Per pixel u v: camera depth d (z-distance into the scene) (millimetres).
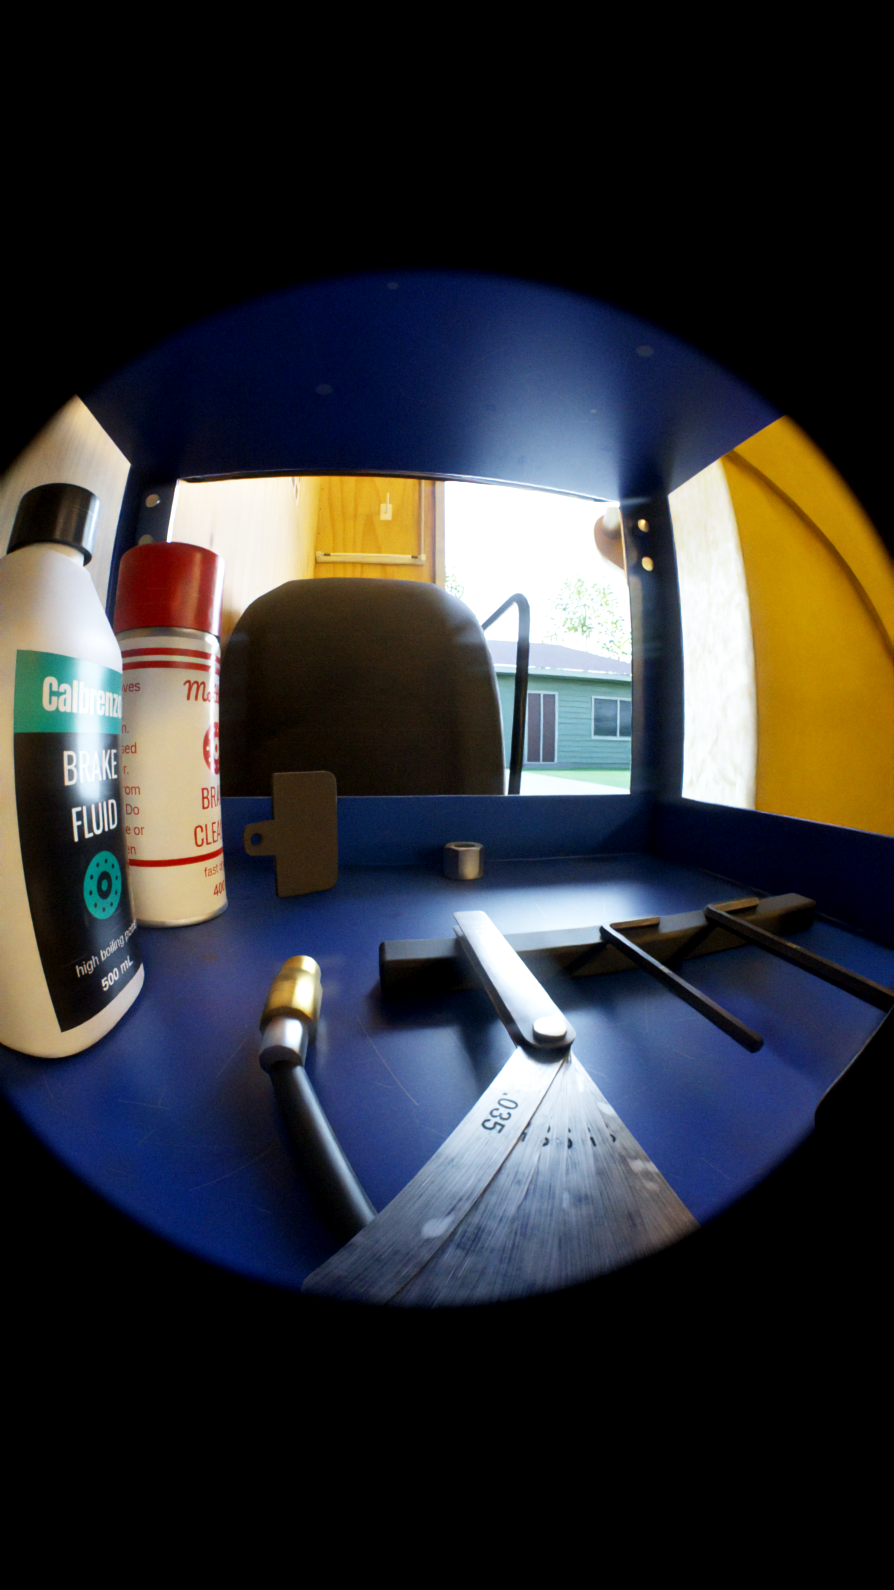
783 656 535
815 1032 110
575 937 184
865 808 513
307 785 287
